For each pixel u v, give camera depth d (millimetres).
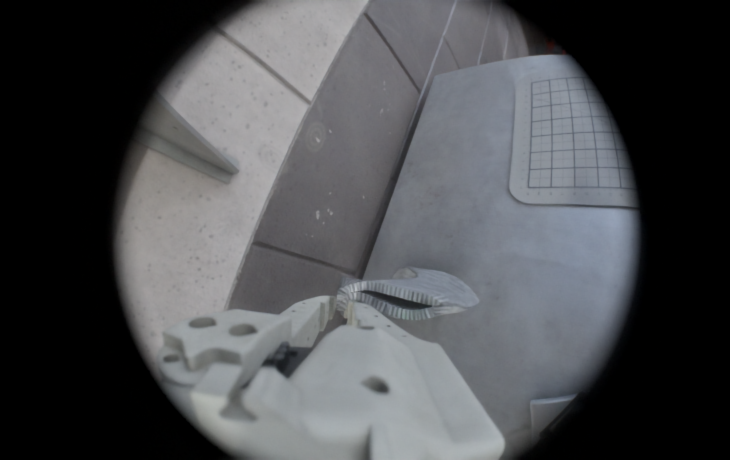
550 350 207
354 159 372
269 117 262
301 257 335
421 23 434
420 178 377
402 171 406
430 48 471
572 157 245
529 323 227
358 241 412
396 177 462
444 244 315
